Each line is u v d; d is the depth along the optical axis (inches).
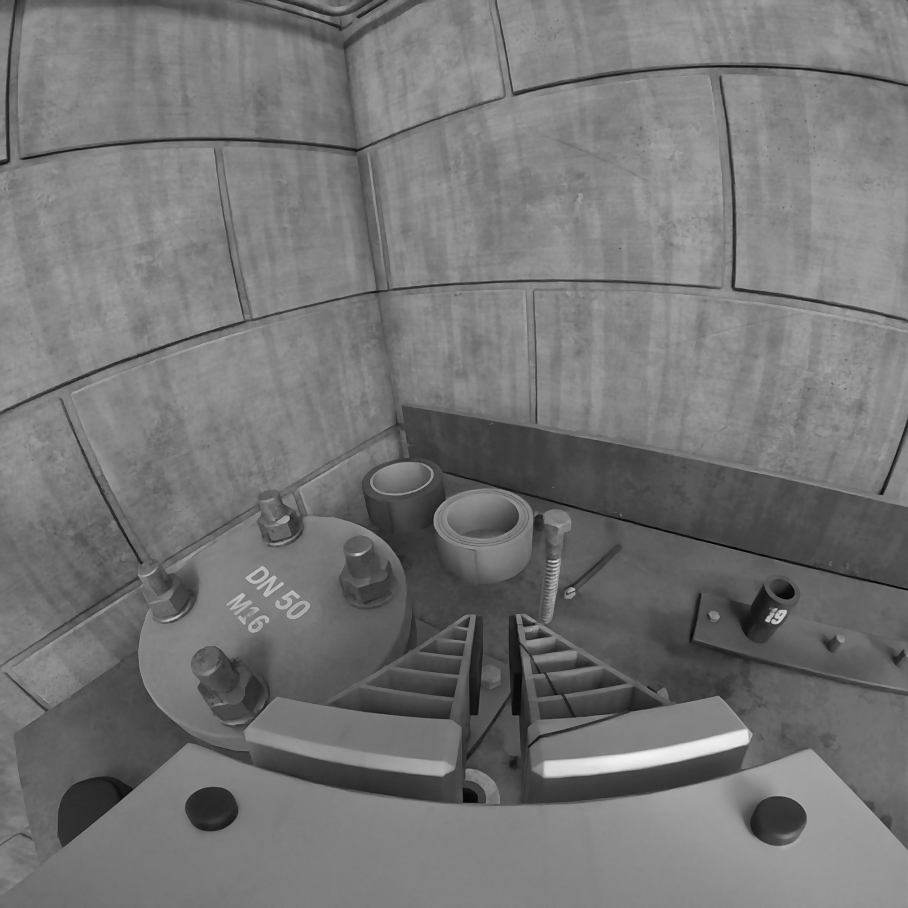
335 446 22.16
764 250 9.62
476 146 14.57
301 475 20.55
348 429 22.72
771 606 8.13
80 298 10.13
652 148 10.43
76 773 6.48
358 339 21.91
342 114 16.67
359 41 14.40
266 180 14.83
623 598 12.34
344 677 5.76
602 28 8.62
